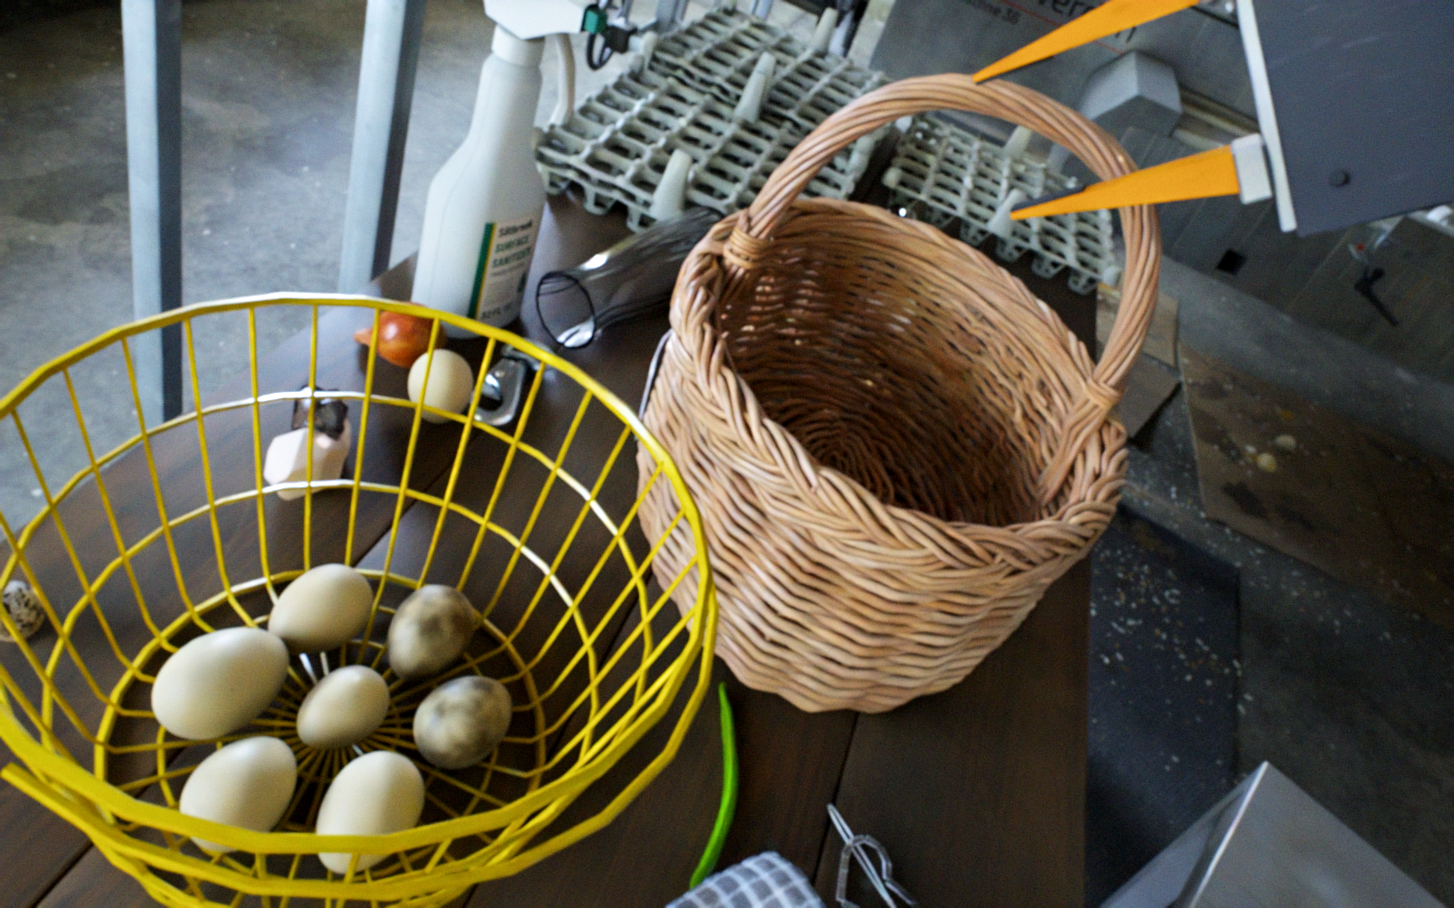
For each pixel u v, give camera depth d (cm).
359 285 100.8
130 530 58.7
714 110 123.9
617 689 61.3
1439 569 263.7
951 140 146.0
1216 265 212.5
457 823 34.1
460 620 55.8
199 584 57.5
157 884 40.0
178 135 101.4
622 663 62.8
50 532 56.9
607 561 68.7
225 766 45.4
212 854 46.8
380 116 90.0
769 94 129.0
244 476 64.3
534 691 58.7
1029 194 141.8
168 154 101.3
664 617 66.7
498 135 72.9
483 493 69.7
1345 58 37.6
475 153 73.7
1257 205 204.1
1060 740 69.8
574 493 72.6
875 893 56.6
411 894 33.8
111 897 44.6
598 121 112.9
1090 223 141.7
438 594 56.0
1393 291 204.8
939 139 145.8
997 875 60.1
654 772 40.5
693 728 60.9
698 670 64.3
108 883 44.9
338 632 54.1
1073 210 44.4
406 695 55.8
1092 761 174.1
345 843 32.5
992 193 145.5
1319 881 74.1
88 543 57.2
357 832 45.9
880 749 64.3
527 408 56.4
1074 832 64.3
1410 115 37.5
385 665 57.4
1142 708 188.1
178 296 112.9
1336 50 37.7
